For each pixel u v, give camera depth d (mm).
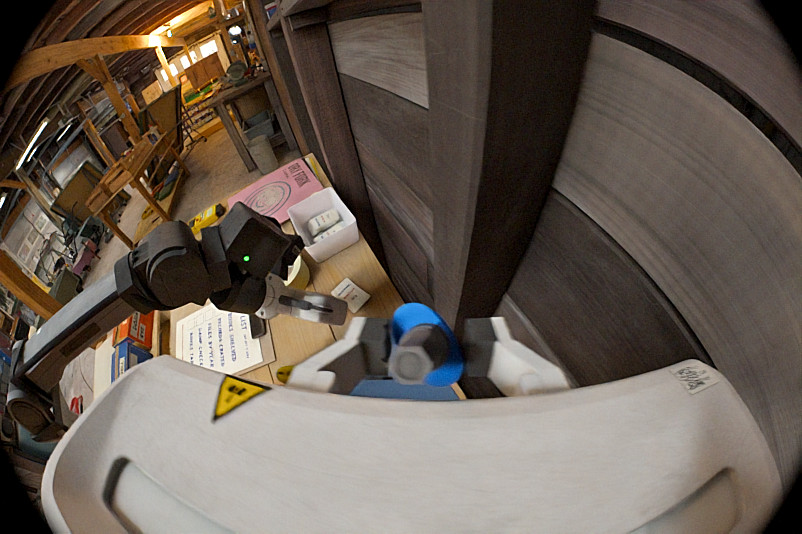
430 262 608
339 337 472
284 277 333
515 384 75
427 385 408
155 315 1089
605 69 95
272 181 780
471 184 144
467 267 218
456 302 275
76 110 1706
